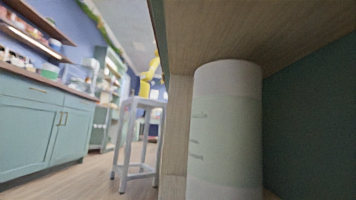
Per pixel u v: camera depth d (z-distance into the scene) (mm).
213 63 222
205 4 179
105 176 1581
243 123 199
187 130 401
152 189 1338
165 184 309
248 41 241
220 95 208
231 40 241
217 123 203
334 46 233
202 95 226
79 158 2012
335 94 223
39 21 1771
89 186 1322
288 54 271
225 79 210
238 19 198
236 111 200
